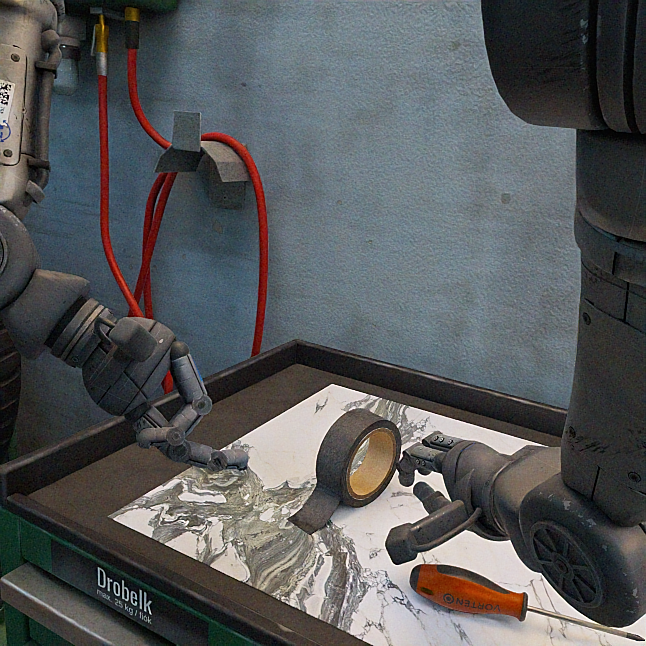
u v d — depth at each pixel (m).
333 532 0.515
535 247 0.729
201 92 0.910
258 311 0.904
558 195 0.706
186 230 0.975
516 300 0.752
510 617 0.439
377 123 0.791
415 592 0.455
